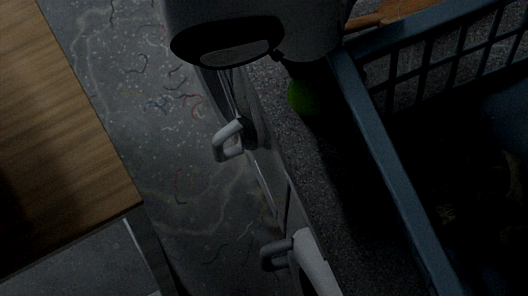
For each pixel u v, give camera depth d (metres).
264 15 1.184
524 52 1.526
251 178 2.416
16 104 1.541
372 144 1.237
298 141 1.490
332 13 1.246
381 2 1.541
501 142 1.488
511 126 1.494
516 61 1.486
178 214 2.394
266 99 1.504
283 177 1.996
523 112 1.499
